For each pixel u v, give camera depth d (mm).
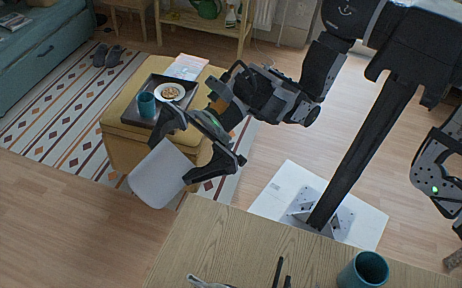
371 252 641
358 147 749
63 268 1446
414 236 1596
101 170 1795
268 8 2374
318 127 2068
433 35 472
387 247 1557
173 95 1511
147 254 1507
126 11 2967
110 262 1475
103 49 2422
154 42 2633
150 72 1658
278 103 573
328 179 1810
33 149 1875
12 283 1389
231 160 453
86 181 1751
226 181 1774
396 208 1701
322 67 619
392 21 516
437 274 712
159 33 2495
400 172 1860
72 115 2062
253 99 513
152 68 1681
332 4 555
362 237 1066
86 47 2563
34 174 1768
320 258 736
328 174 1833
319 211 997
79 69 2373
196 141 1379
